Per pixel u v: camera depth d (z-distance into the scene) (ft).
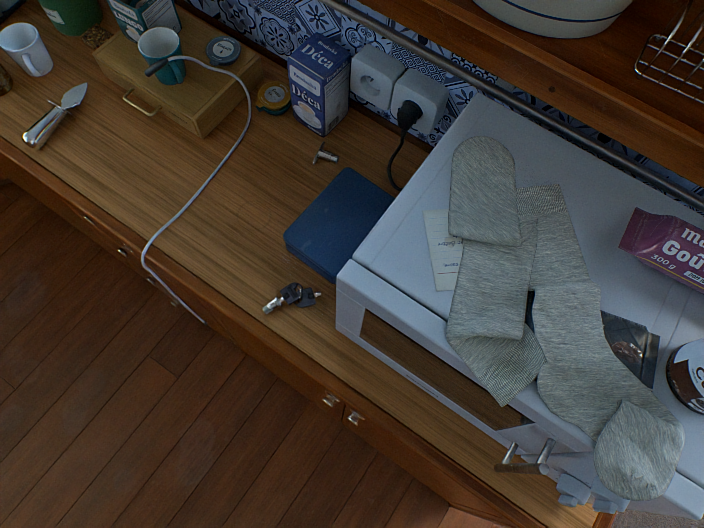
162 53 2.969
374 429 3.618
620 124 1.919
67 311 5.659
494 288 1.878
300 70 2.714
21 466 5.047
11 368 5.402
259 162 3.052
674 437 1.669
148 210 2.901
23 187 5.629
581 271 1.923
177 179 2.985
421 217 1.993
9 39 3.096
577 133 2.187
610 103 1.873
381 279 1.897
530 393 1.756
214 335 5.622
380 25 2.378
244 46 3.389
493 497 2.402
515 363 1.782
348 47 2.829
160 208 2.909
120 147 3.053
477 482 2.424
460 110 2.692
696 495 1.653
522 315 1.812
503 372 1.773
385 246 1.939
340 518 4.984
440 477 3.514
